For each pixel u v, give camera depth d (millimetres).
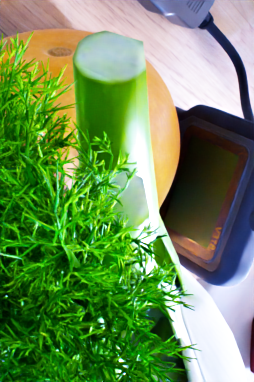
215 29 467
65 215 86
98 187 99
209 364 176
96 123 129
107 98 123
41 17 417
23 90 87
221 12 481
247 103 458
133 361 106
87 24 433
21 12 410
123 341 106
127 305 97
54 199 84
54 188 98
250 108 455
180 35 470
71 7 425
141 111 129
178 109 411
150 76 352
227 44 474
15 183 85
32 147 93
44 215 93
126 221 112
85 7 429
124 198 118
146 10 451
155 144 339
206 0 447
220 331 192
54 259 90
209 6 450
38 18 416
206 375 174
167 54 469
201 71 487
